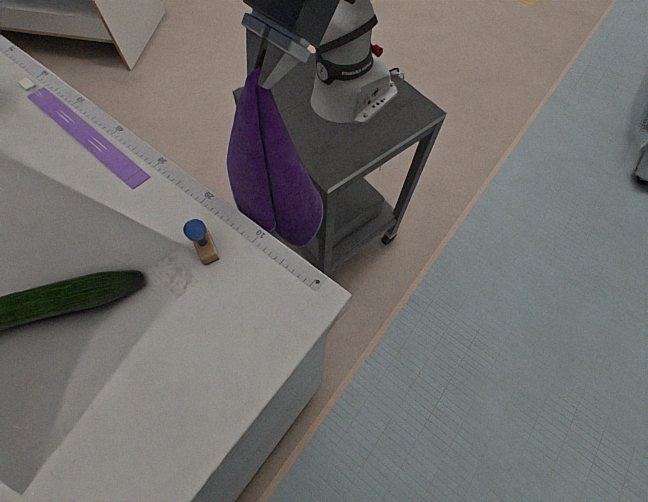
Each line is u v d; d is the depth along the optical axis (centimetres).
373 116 84.5
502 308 136.6
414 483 109.3
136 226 47.1
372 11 66.6
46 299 38.4
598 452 115.5
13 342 43.5
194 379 38.8
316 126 82.2
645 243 153.1
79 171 50.7
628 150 177.9
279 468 109.5
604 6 237.6
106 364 42.8
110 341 40.2
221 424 36.9
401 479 109.6
